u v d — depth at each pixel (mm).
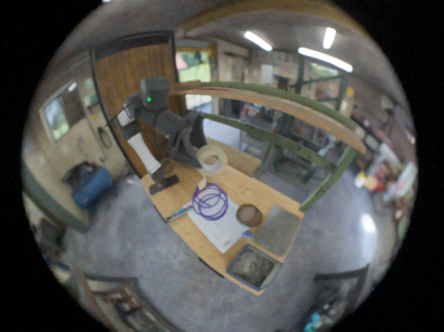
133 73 343
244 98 286
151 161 481
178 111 700
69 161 752
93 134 1085
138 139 417
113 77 271
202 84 485
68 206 583
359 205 1001
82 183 894
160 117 218
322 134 1399
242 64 3037
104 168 1298
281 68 2640
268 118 1314
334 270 478
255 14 424
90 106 835
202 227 455
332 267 531
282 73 2748
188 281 752
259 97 271
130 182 1720
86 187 952
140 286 569
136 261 815
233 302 560
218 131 2891
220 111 3505
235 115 3376
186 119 217
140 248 959
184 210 501
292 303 387
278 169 1739
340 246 695
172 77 528
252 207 467
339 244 726
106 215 1189
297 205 496
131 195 1538
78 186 834
